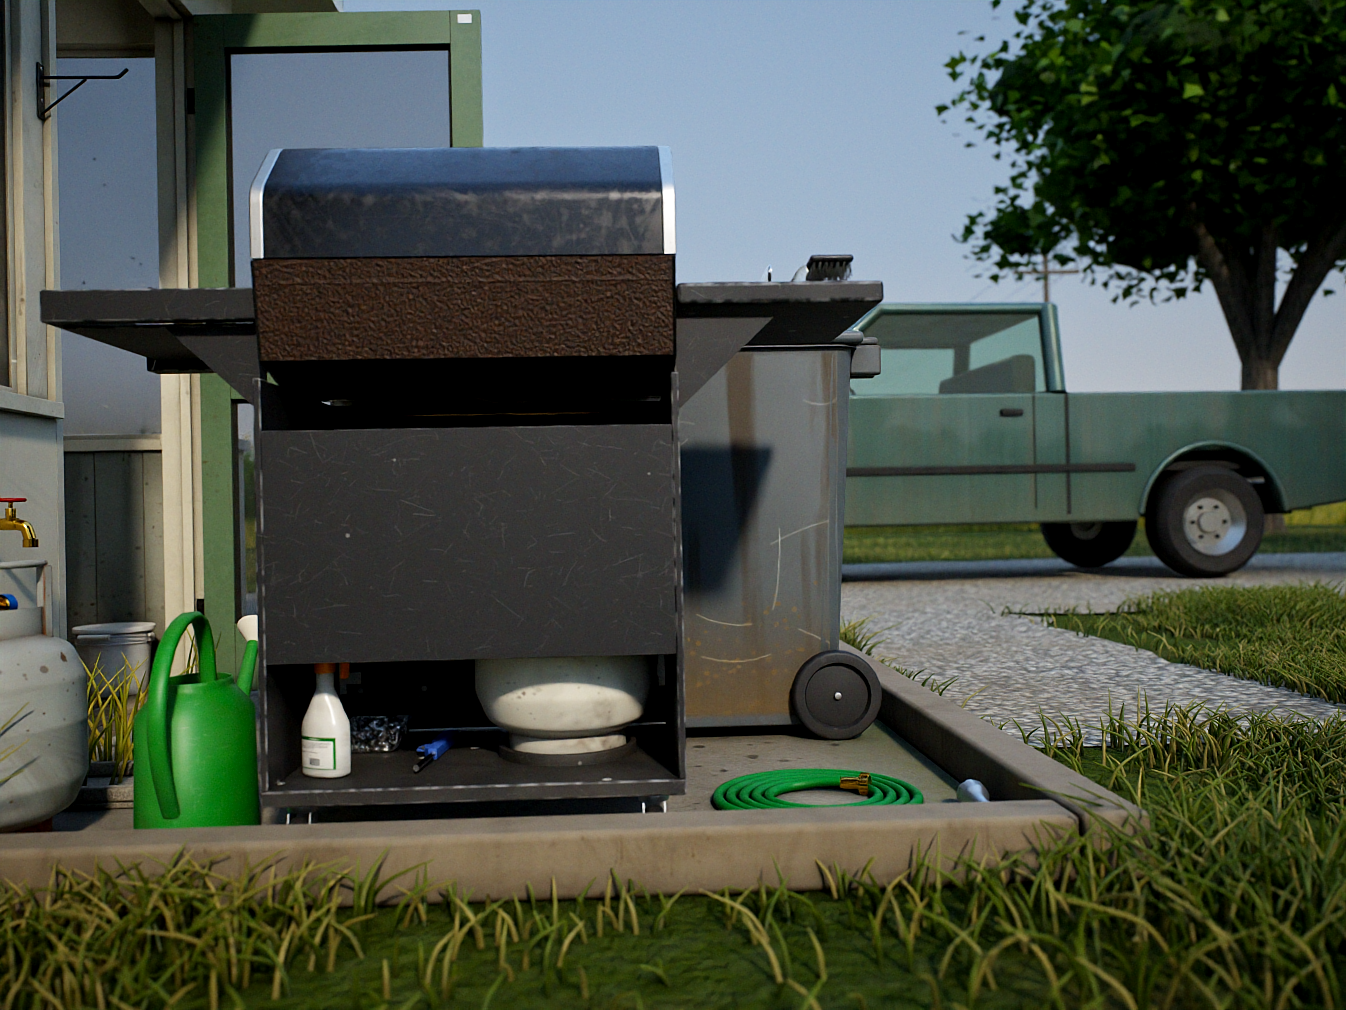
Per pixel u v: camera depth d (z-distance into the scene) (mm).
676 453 1717
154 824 1726
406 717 2096
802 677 2502
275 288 1701
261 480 1691
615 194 1720
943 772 2184
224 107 3350
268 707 1698
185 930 1283
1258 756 2163
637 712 1868
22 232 2402
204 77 3350
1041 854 1402
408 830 1543
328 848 1504
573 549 1709
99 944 1263
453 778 1750
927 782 2113
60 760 1768
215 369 1758
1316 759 2213
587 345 1739
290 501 1692
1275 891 1334
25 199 2409
